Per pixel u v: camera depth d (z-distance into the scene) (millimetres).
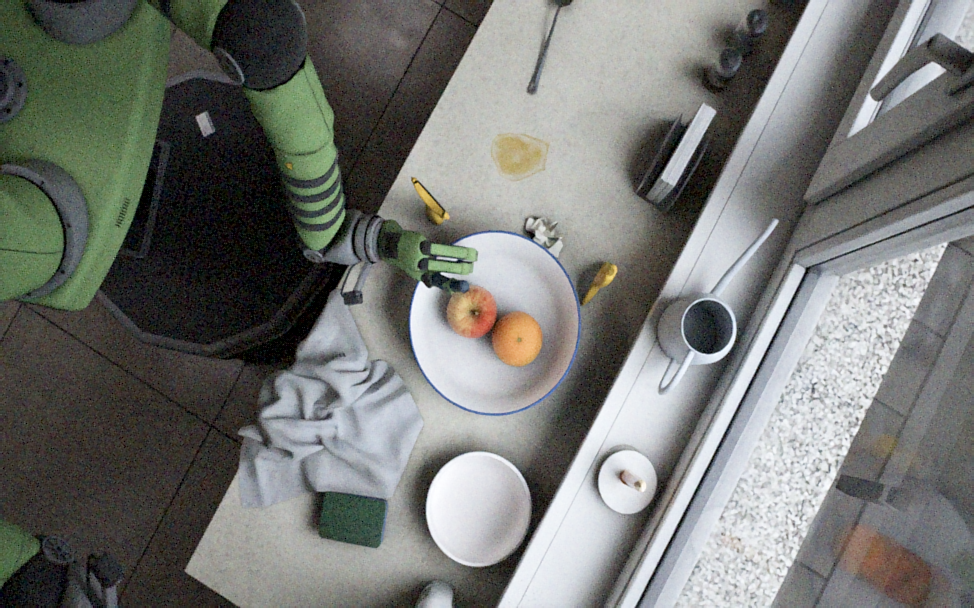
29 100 1182
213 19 904
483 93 1342
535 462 1301
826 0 1225
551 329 1292
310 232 1190
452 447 1302
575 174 1333
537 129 1338
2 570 745
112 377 2207
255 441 1301
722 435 1109
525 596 1164
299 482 1297
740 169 1206
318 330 1311
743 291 1194
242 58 903
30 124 1179
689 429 1181
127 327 1959
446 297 1298
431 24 2276
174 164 1982
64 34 1171
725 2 1353
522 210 1328
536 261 1271
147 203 1939
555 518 1172
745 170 1207
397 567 1289
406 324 1316
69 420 2199
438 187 1331
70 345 2213
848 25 1222
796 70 1217
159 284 1962
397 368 1311
